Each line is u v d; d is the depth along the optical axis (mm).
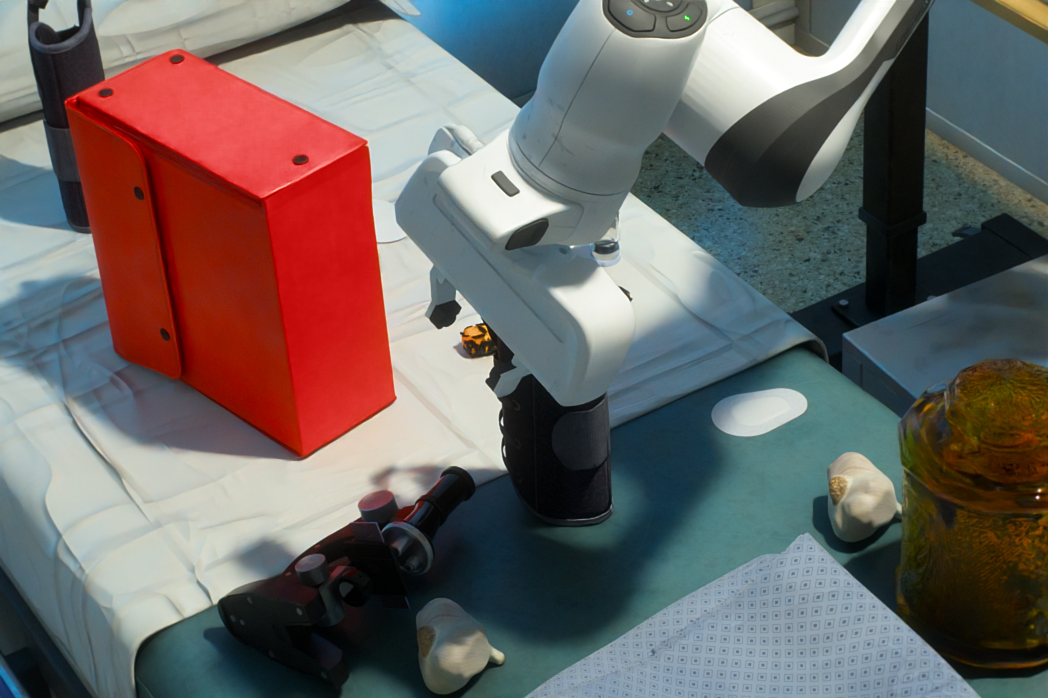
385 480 2015
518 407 1906
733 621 1785
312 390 2016
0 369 2174
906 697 1713
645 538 1939
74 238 2343
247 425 2088
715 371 2103
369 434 2066
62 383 2155
